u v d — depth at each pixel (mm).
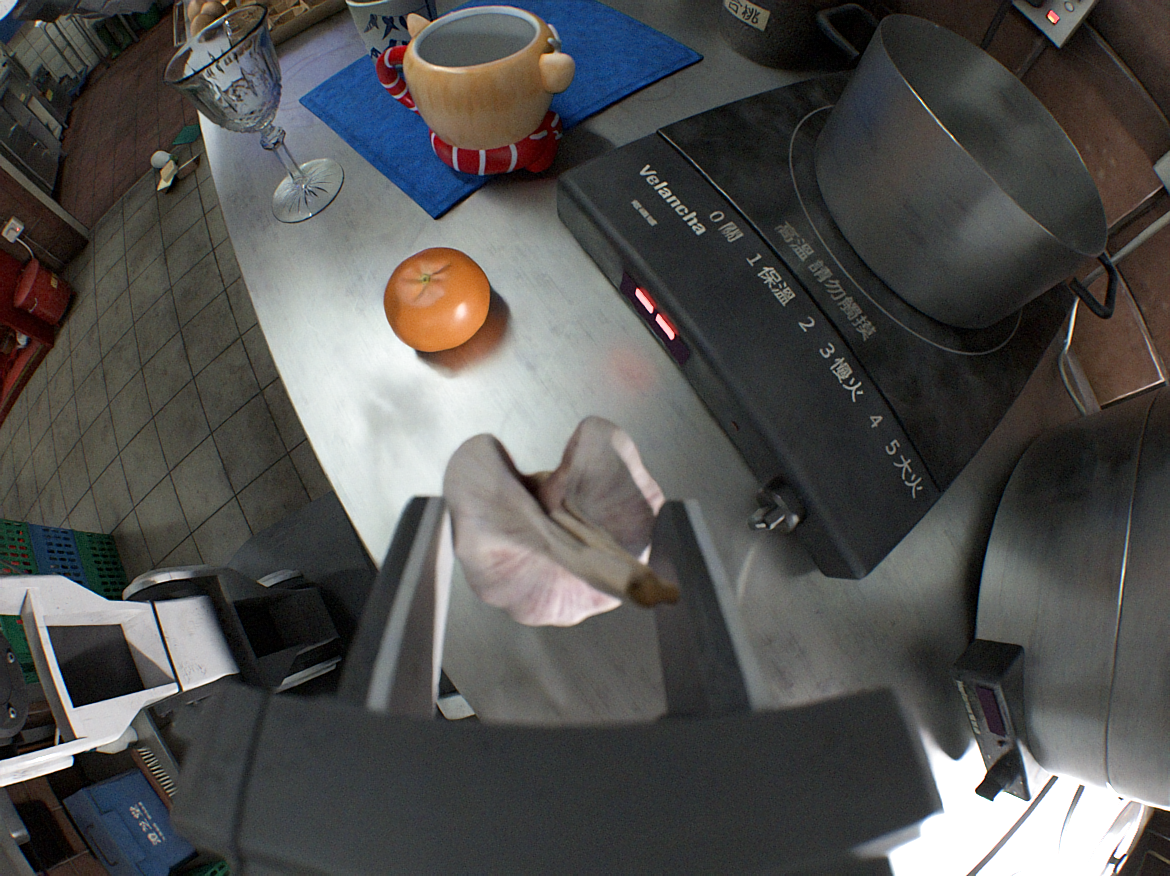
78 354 1200
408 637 78
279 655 581
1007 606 234
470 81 233
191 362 1191
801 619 284
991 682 212
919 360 252
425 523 102
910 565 290
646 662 279
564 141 348
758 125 283
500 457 118
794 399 251
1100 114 161
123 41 1647
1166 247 163
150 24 1681
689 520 108
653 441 304
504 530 114
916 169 183
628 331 317
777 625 283
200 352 1197
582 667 278
